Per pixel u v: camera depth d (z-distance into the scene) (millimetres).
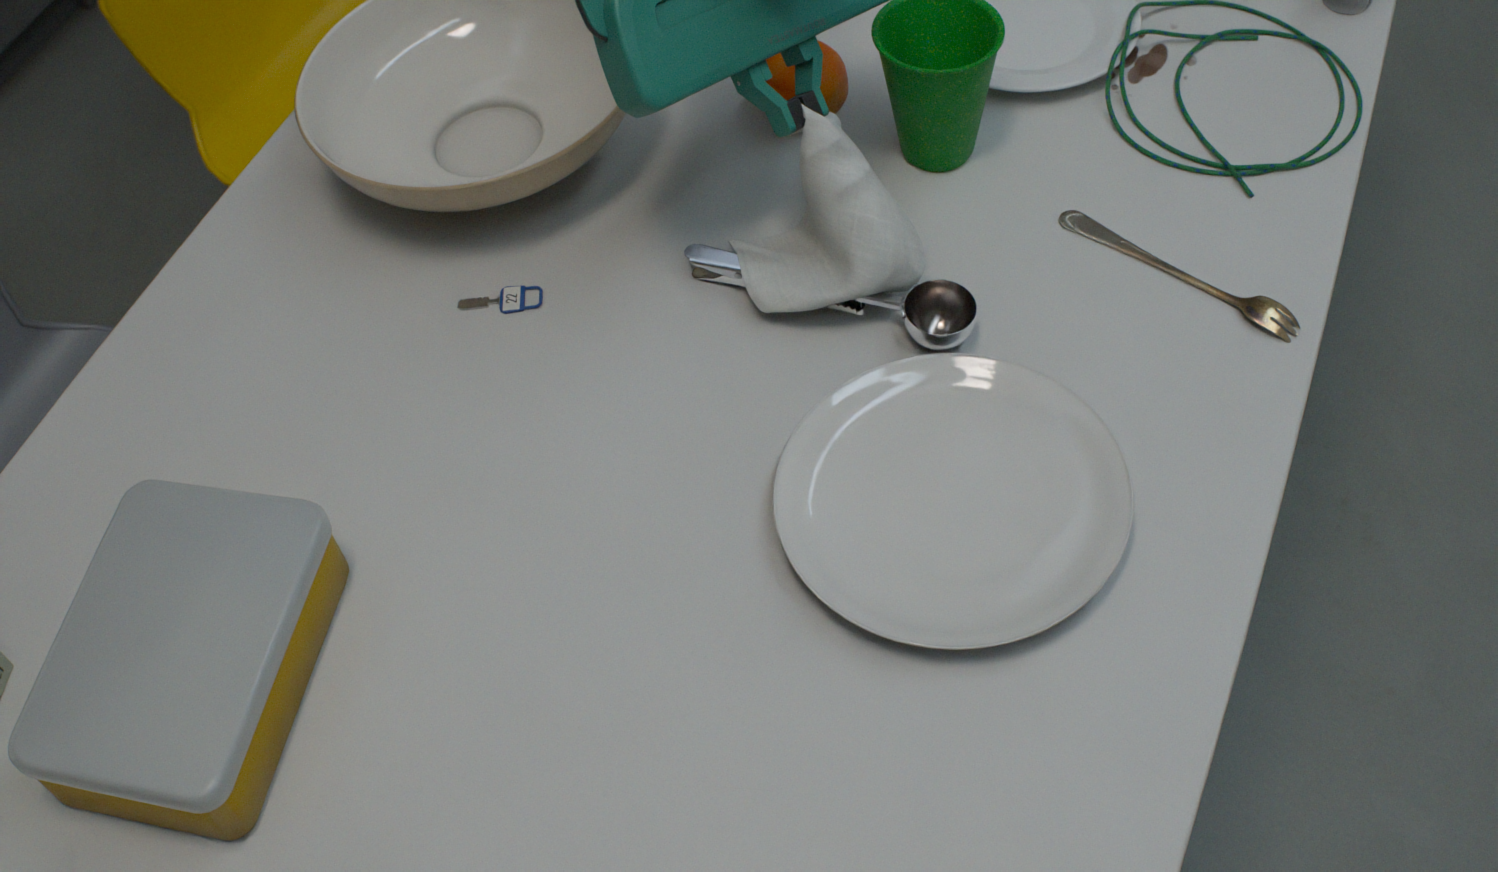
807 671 819
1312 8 1115
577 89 1077
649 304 986
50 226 2177
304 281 1025
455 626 853
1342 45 1088
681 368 952
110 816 796
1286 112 1049
